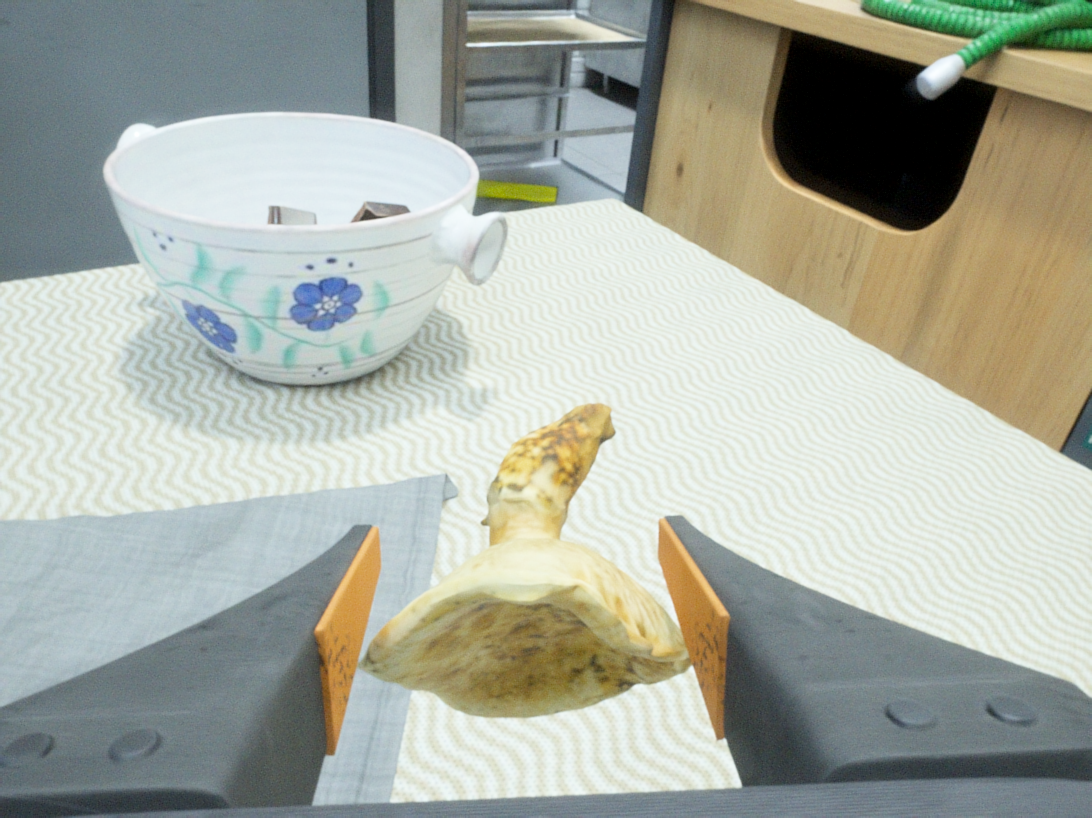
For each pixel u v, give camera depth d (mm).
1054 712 86
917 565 417
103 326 540
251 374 494
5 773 79
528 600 130
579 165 3418
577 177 2678
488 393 513
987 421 535
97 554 371
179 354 520
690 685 345
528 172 2678
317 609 117
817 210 870
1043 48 683
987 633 383
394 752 307
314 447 454
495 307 608
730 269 701
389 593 371
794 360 580
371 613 360
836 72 1168
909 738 82
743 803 68
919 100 1282
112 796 77
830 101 1190
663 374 550
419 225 434
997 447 511
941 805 68
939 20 699
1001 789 69
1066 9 661
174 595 358
